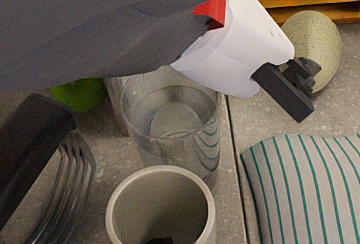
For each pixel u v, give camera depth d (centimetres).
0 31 12.7
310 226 51.0
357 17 65.3
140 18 21.0
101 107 63.4
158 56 29.7
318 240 50.1
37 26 13.6
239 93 41.4
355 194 51.6
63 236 56.2
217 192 57.1
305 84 43.7
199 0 20.5
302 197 52.7
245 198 56.5
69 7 14.1
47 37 14.1
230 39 35.3
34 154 46.0
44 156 46.8
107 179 58.9
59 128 47.6
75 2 14.1
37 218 57.4
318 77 58.2
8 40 13.1
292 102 40.5
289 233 51.8
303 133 59.5
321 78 58.3
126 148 60.5
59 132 47.6
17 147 46.0
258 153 57.3
